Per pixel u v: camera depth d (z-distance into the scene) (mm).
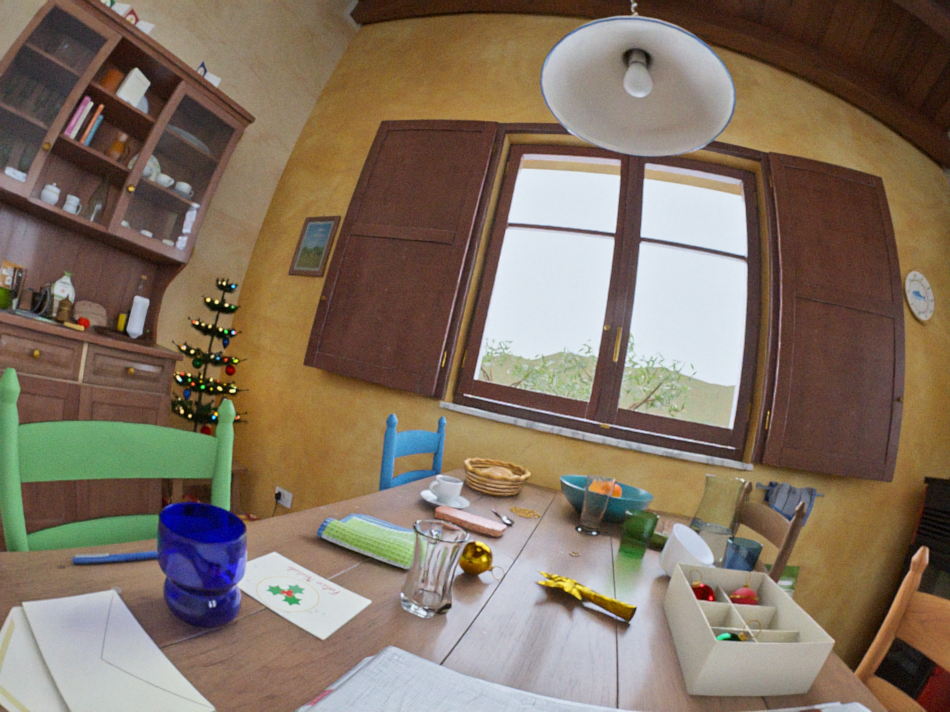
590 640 365
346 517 595
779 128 1197
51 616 122
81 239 1059
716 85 490
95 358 974
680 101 600
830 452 911
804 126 1148
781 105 1196
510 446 1415
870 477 800
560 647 347
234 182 1825
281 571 380
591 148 1569
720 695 233
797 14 870
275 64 1763
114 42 675
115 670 125
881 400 828
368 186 1649
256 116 1802
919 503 751
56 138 656
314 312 1824
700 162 1390
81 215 1026
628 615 405
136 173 1045
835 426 918
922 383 833
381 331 1535
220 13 1245
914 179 873
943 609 113
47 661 84
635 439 1340
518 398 1466
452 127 1604
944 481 559
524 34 1728
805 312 1032
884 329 849
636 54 562
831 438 918
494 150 1572
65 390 843
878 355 856
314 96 2161
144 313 1151
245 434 1875
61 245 966
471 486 1061
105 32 610
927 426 794
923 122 701
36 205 682
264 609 298
